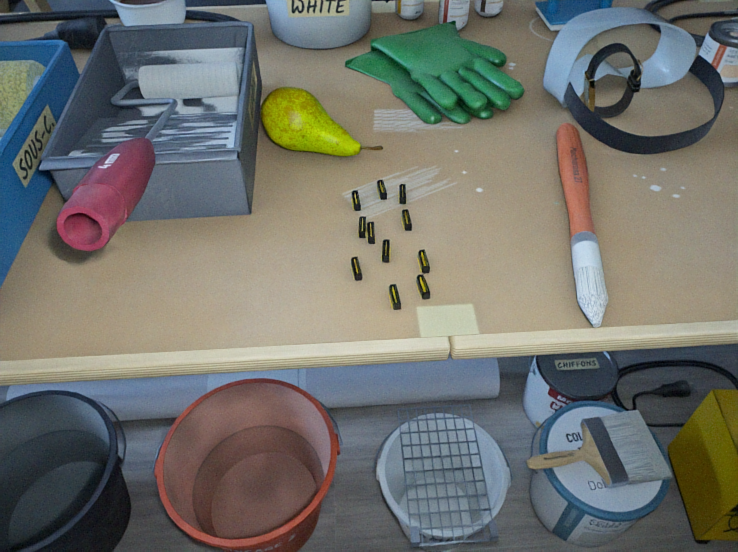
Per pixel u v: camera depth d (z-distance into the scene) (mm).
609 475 974
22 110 506
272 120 549
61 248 496
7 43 588
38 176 529
